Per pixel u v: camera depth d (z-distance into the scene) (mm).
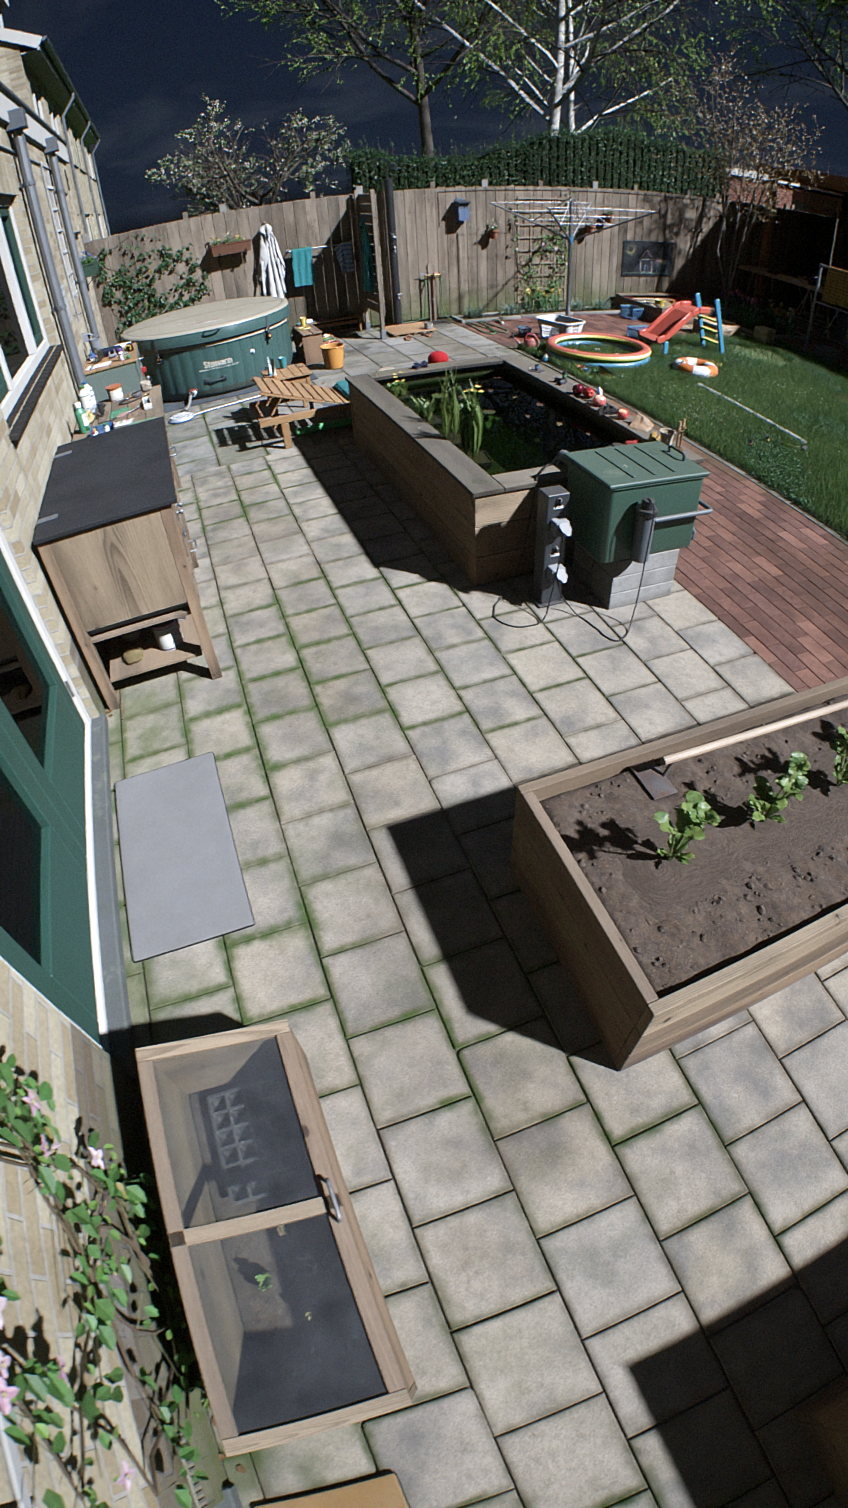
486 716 2916
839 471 4517
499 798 2609
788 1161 1633
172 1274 1458
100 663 2919
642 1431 1208
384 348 7337
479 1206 1649
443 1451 1213
